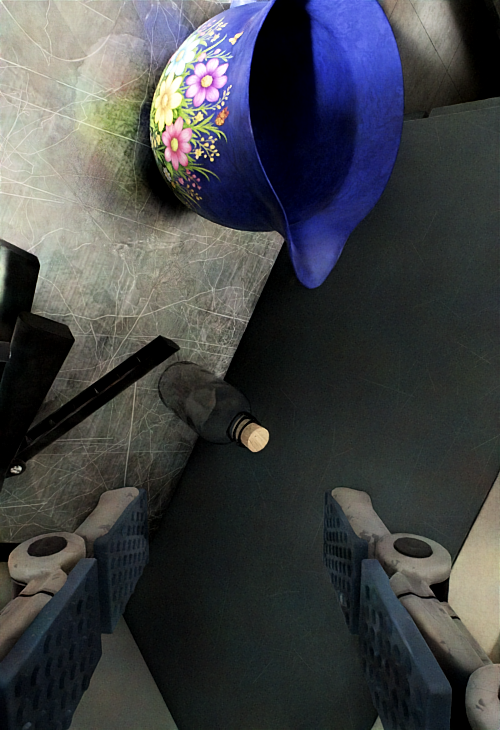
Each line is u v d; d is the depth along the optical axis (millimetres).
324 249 205
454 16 1308
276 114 266
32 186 228
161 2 236
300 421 373
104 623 103
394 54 193
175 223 281
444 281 311
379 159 217
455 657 68
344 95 226
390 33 187
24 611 77
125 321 283
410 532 281
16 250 226
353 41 197
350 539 103
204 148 189
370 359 338
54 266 247
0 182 220
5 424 204
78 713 355
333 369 362
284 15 204
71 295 258
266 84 255
